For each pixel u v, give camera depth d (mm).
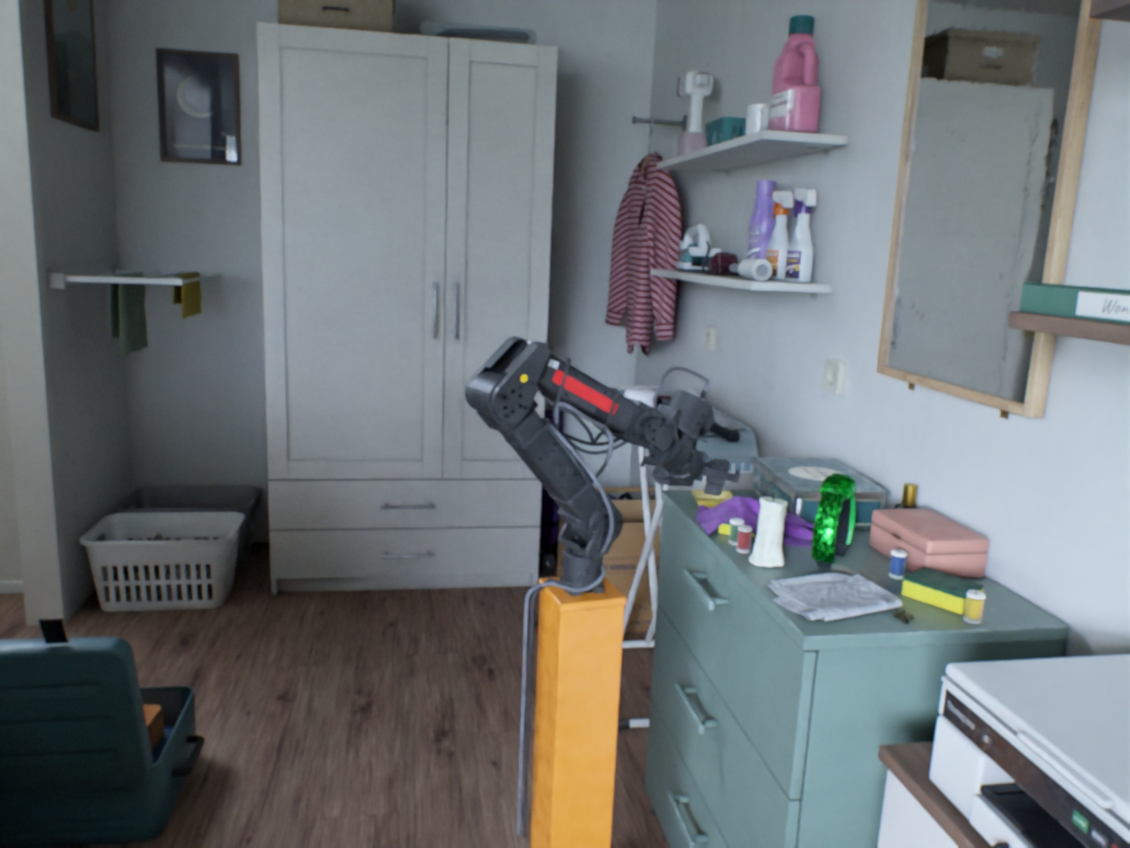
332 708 2502
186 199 3489
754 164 2563
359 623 3061
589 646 1295
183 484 3710
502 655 2870
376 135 2995
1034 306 1034
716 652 1605
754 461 1933
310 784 2151
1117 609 1237
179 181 3472
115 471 3474
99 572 3012
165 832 1954
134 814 1892
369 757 2274
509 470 3306
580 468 1192
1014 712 929
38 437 2811
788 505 1730
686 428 1343
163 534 3306
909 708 1291
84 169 3117
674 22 3386
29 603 2910
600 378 3928
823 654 1247
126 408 3602
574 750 1322
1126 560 1222
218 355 3630
